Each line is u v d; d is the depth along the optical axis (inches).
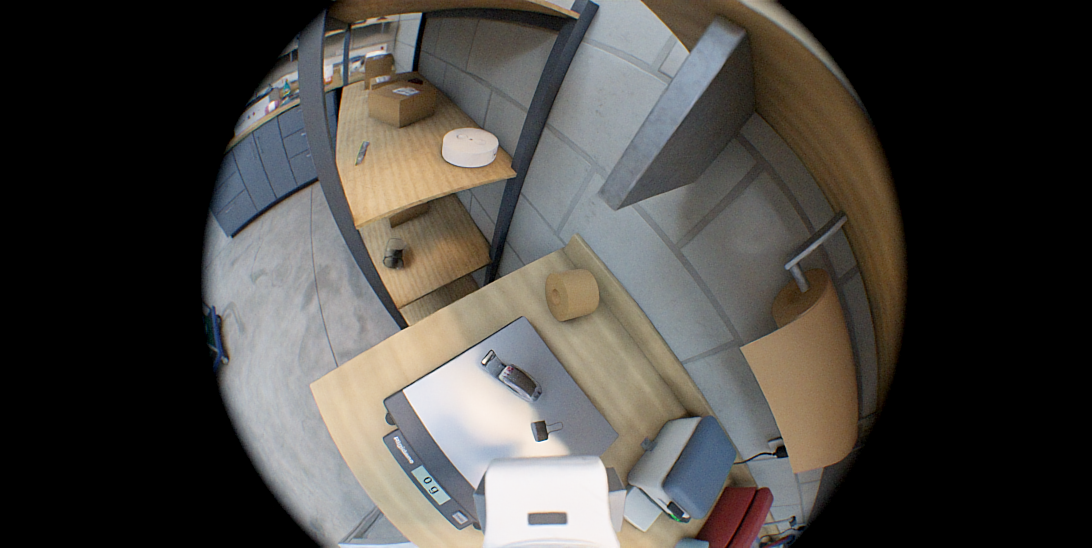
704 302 14.86
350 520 14.60
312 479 15.26
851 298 5.41
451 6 12.13
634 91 11.62
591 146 16.35
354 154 16.03
